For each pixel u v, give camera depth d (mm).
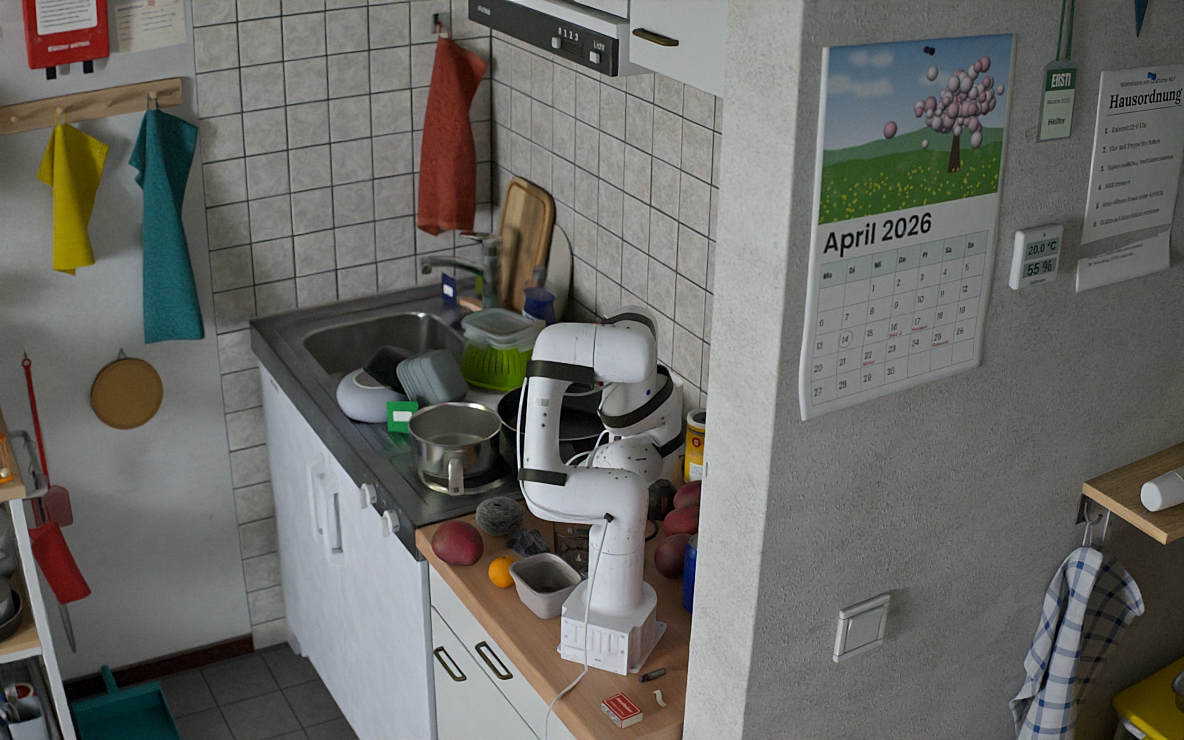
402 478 2450
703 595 1741
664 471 2134
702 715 1805
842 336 1530
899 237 1514
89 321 2887
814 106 1384
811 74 1366
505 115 3115
